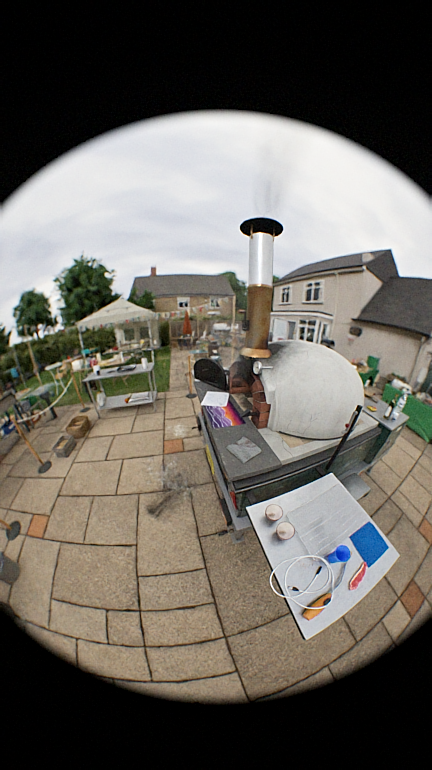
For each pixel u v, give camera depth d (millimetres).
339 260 5784
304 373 904
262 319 956
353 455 1073
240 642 417
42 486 1318
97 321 4719
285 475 807
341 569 351
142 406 3306
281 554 462
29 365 6557
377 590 486
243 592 777
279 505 663
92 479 1622
